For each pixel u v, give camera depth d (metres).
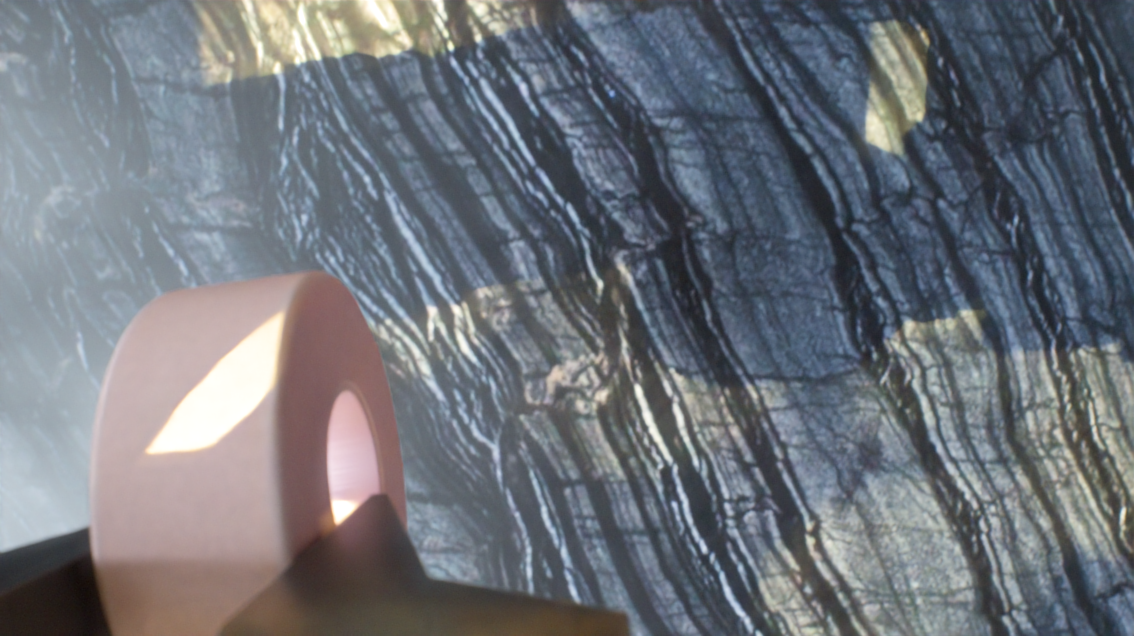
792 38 0.240
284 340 0.111
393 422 0.166
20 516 0.253
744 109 0.243
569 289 0.248
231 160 0.242
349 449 0.149
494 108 0.241
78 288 0.245
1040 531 0.260
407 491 0.254
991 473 0.257
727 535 0.258
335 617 0.078
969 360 0.253
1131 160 0.247
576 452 0.254
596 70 0.241
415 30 0.238
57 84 0.238
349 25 0.238
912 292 0.250
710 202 0.246
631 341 0.250
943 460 0.256
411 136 0.242
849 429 0.255
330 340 0.130
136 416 0.105
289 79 0.239
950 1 0.240
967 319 0.251
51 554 0.102
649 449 0.254
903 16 0.240
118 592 0.101
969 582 0.261
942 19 0.241
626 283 0.248
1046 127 0.245
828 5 0.240
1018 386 0.254
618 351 0.250
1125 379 0.255
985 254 0.249
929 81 0.243
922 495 0.258
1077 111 0.245
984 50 0.242
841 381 0.253
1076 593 0.263
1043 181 0.247
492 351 0.250
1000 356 0.253
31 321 0.246
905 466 0.256
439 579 0.088
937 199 0.247
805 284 0.249
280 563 0.101
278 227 0.244
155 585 0.101
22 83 0.238
